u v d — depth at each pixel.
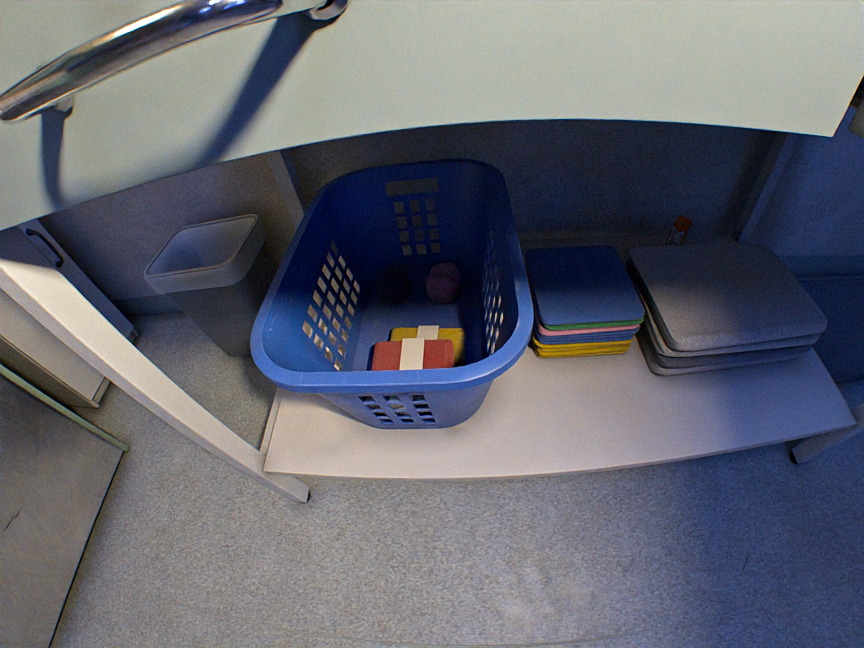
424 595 0.600
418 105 0.121
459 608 0.578
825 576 0.479
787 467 0.640
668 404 0.578
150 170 0.134
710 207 0.845
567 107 0.119
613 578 0.577
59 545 0.560
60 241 0.932
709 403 0.566
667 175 0.789
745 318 0.543
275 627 0.564
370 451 0.589
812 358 0.583
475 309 0.768
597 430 0.569
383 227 0.805
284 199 0.790
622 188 0.829
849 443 0.635
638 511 0.653
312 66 0.109
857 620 0.411
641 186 0.819
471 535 0.671
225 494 0.758
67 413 0.673
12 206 0.140
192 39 0.068
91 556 0.643
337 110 0.122
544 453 0.556
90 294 0.922
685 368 0.596
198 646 0.531
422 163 0.715
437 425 0.585
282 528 0.702
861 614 0.415
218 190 0.838
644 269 0.647
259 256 0.859
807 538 0.535
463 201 0.753
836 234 0.863
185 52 0.100
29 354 0.710
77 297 0.273
